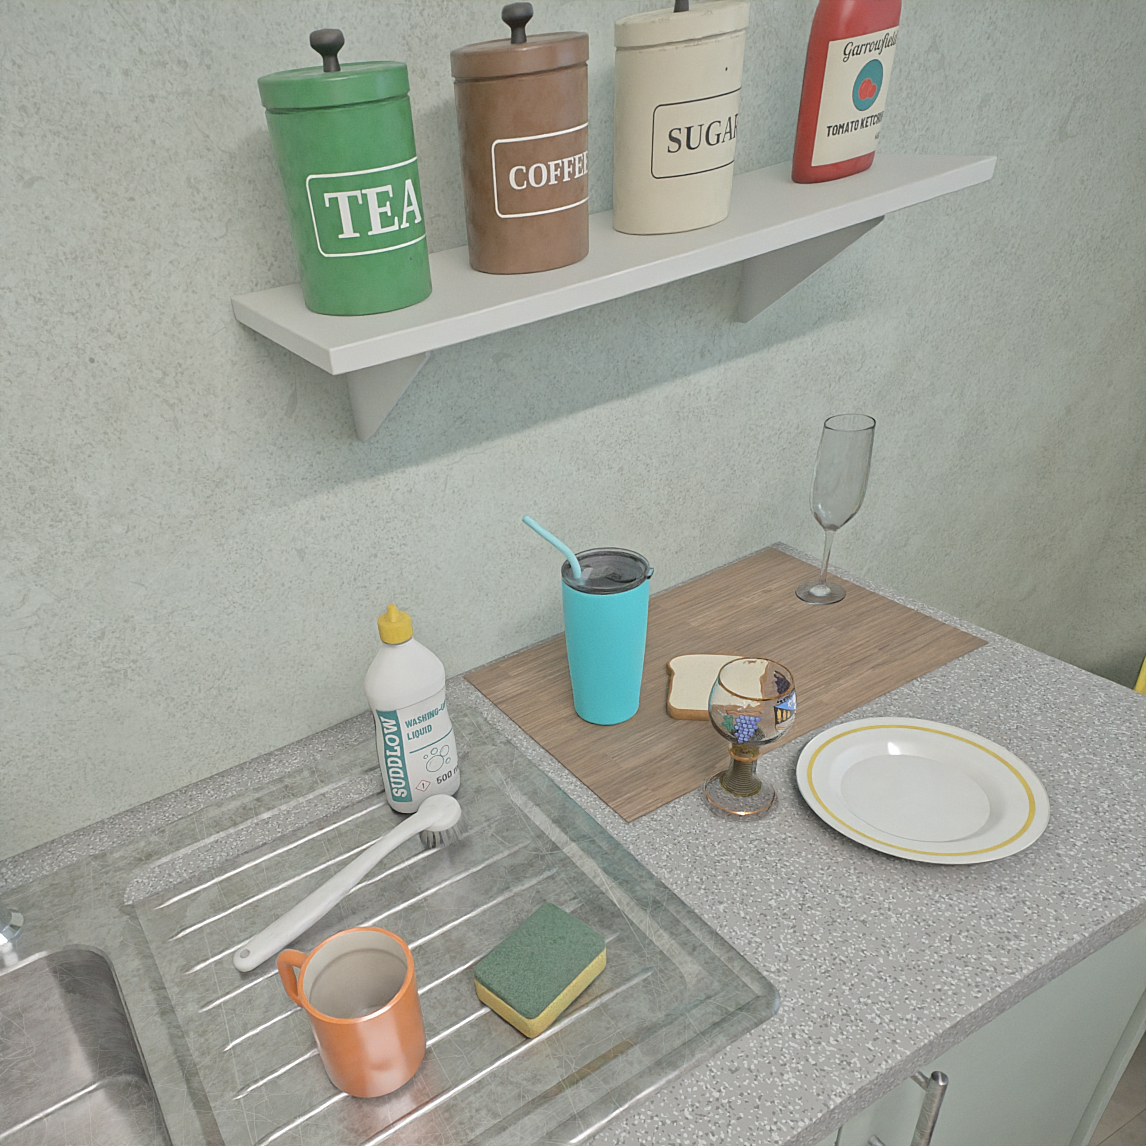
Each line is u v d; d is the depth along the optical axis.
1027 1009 0.912
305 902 0.819
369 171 0.657
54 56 0.670
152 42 0.693
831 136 0.879
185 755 0.978
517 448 1.005
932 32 1.032
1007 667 1.028
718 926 0.780
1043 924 0.760
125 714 0.921
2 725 0.866
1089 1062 1.123
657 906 0.800
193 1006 0.772
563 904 0.819
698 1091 0.669
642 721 1.006
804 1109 0.654
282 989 0.776
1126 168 1.293
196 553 0.878
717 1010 0.715
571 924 0.757
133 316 0.761
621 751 0.969
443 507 0.992
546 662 1.116
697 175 0.793
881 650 1.070
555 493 1.062
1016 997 0.740
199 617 0.910
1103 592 1.803
